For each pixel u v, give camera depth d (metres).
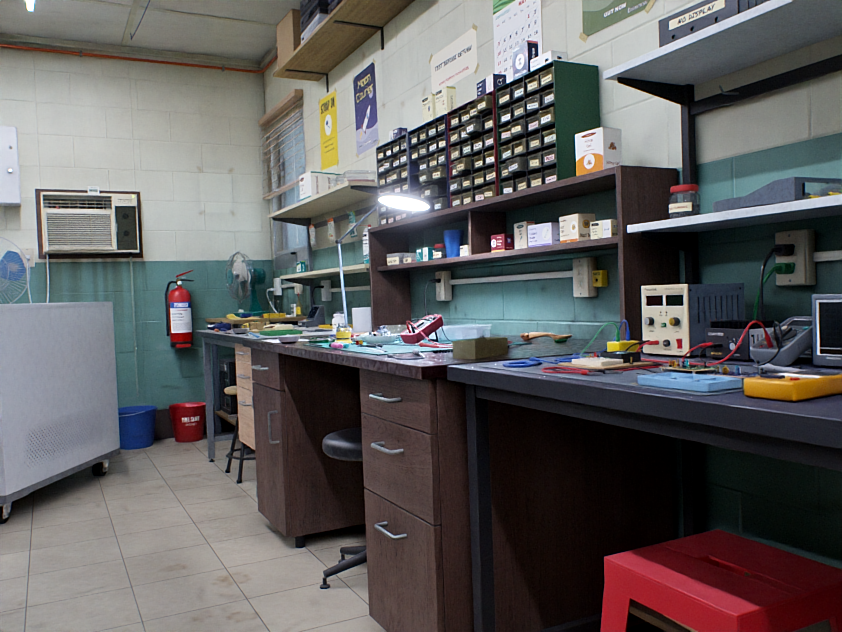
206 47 4.921
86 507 3.355
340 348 2.176
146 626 2.084
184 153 5.043
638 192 1.834
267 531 2.905
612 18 2.083
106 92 4.819
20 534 2.987
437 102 2.766
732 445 0.966
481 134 2.452
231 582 2.389
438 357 1.780
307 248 4.478
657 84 1.784
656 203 1.862
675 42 1.544
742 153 1.725
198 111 5.081
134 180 4.904
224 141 5.162
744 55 1.602
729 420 0.922
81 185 4.759
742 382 1.107
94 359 3.821
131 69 4.884
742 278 1.740
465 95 2.818
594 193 2.190
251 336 3.247
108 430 3.937
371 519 1.925
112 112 4.836
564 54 2.155
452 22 2.879
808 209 1.372
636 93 2.017
